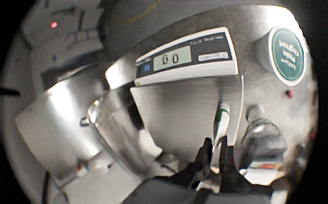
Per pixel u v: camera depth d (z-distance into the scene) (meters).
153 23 1.013
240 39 0.116
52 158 0.348
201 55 0.155
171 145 0.323
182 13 0.719
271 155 0.094
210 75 0.140
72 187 0.335
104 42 2.078
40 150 0.255
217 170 0.282
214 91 0.143
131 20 1.177
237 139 0.228
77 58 1.592
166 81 0.205
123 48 1.687
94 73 0.722
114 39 1.727
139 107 0.336
